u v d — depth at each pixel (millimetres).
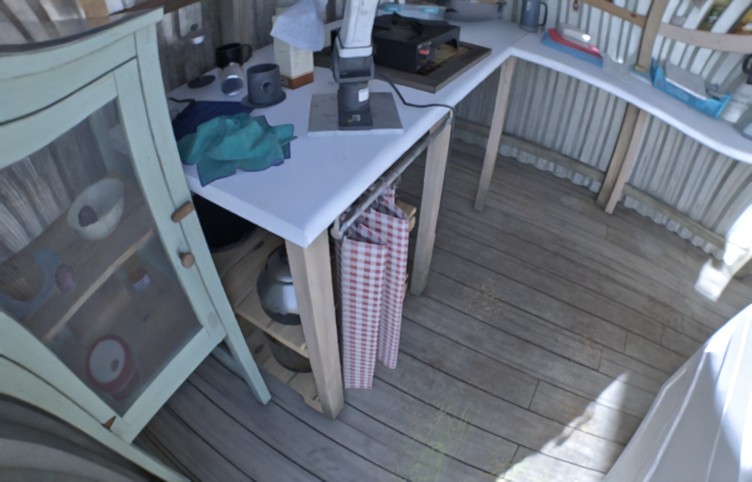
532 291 1662
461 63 1085
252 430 1193
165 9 818
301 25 841
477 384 1349
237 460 1104
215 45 1114
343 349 1112
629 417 1182
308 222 598
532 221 1998
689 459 571
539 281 1703
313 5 853
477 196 1989
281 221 601
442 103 919
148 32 442
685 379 907
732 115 1242
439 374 1380
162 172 607
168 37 948
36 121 340
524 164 2392
